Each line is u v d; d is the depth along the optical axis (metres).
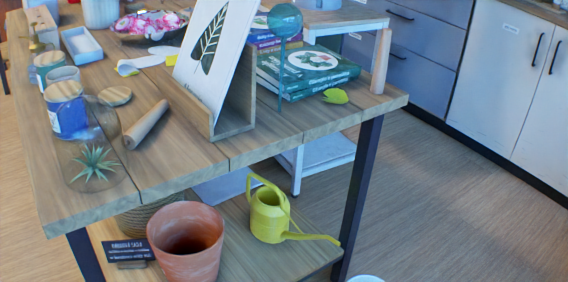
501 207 1.787
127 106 0.851
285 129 0.812
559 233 1.636
